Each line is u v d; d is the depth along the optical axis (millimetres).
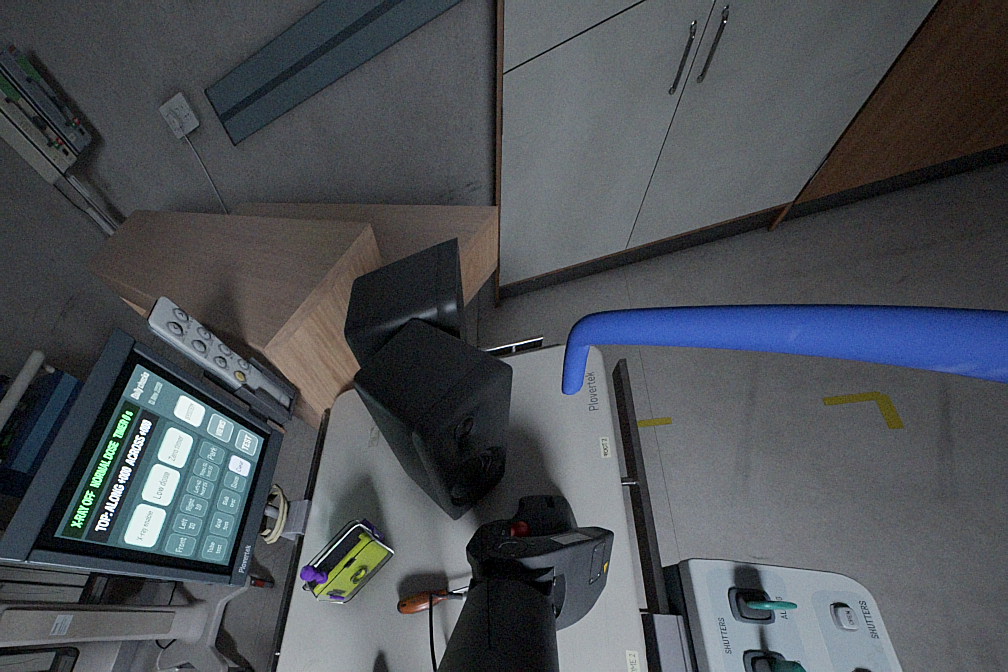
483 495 351
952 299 909
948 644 702
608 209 1131
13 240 1411
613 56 827
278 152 1372
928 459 814
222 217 650
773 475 917
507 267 1343
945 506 775
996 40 766
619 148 985
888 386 893
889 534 792
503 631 125
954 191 1001
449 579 339
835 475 868
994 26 749
